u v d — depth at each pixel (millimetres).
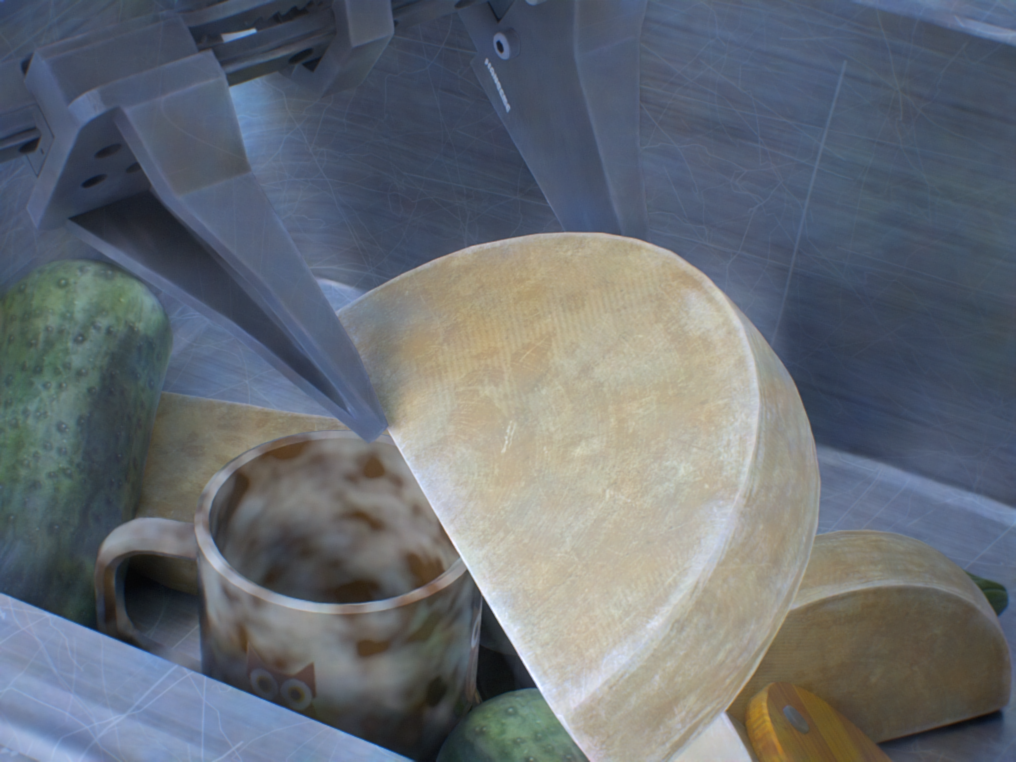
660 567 449
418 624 714
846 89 846
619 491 466
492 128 918
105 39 493
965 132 834
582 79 536
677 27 865
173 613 832
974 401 879
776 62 854
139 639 774
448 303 527
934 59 827
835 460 912
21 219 846
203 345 951
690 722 451
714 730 697
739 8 851
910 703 791
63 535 784
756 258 893
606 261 511
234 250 500
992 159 834
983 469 890
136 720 548
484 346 512
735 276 900
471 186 934
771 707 710
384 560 790
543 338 504
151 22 499
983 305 860
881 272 872
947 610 773
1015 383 869
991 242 848
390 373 521
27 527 781
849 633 761
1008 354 865
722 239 896
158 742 542
